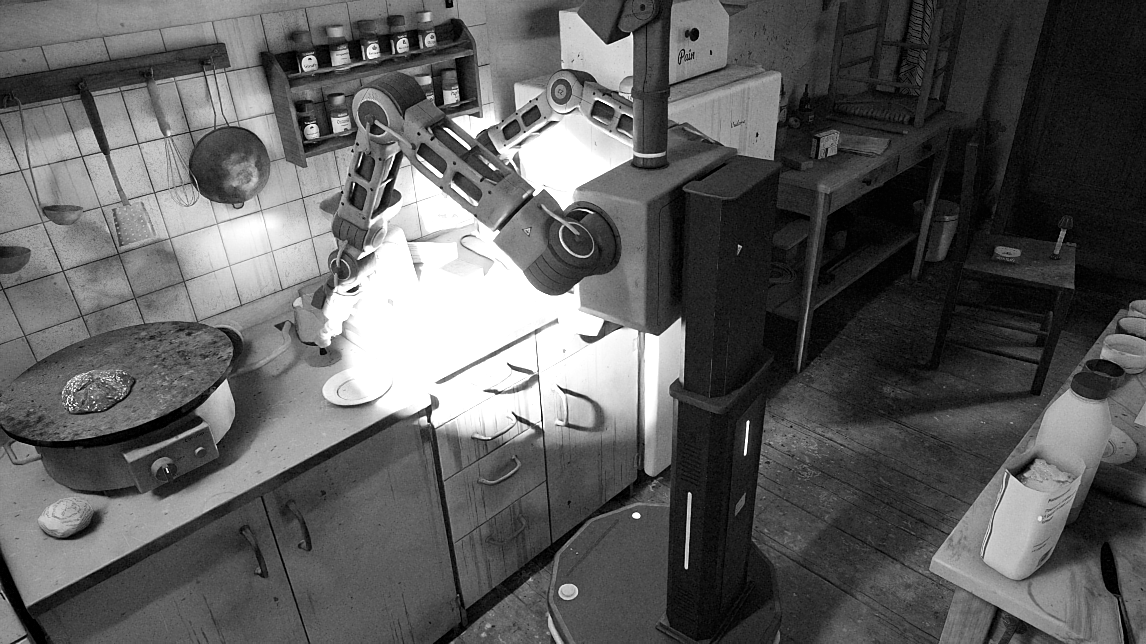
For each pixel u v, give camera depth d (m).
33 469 1.465
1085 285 3.582
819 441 2.682
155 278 1.714
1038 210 3.619
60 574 1.232
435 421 1.702
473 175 1.176
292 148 1.785
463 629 2.062
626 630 1.735
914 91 4.039
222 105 1.692
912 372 3.025
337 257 1.382
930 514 2.359
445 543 1.866
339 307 1.463
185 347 1.511
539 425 1.975
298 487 1.495
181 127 1.647
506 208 1.180
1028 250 2.907
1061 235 2.790
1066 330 3.249
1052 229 3.608
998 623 1.198
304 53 1.724
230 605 1.474
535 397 1.925
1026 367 3.022
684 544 1.565
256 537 1.464
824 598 2.101
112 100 1.539
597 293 1.337
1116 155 3.298
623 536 1.983
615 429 2.239
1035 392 2.855
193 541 1.370
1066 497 1.066
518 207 1.187
